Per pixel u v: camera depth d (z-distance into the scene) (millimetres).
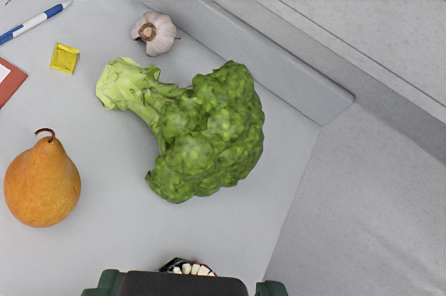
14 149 531
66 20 665
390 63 514
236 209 551
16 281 452
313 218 770
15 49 614
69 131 561
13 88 574
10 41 620
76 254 479
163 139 521
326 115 642
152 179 499
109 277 212
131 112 597
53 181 437
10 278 453
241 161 474
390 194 669
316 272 827
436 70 492
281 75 649
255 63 663
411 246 692
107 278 212
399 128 614
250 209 555
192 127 469
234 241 527
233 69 481
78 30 659
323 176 718
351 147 666
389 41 503
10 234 476
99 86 570
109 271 218
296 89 647
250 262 517
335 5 516
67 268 470
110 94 562
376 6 493
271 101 663
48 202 444
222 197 556
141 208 524
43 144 426
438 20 468
